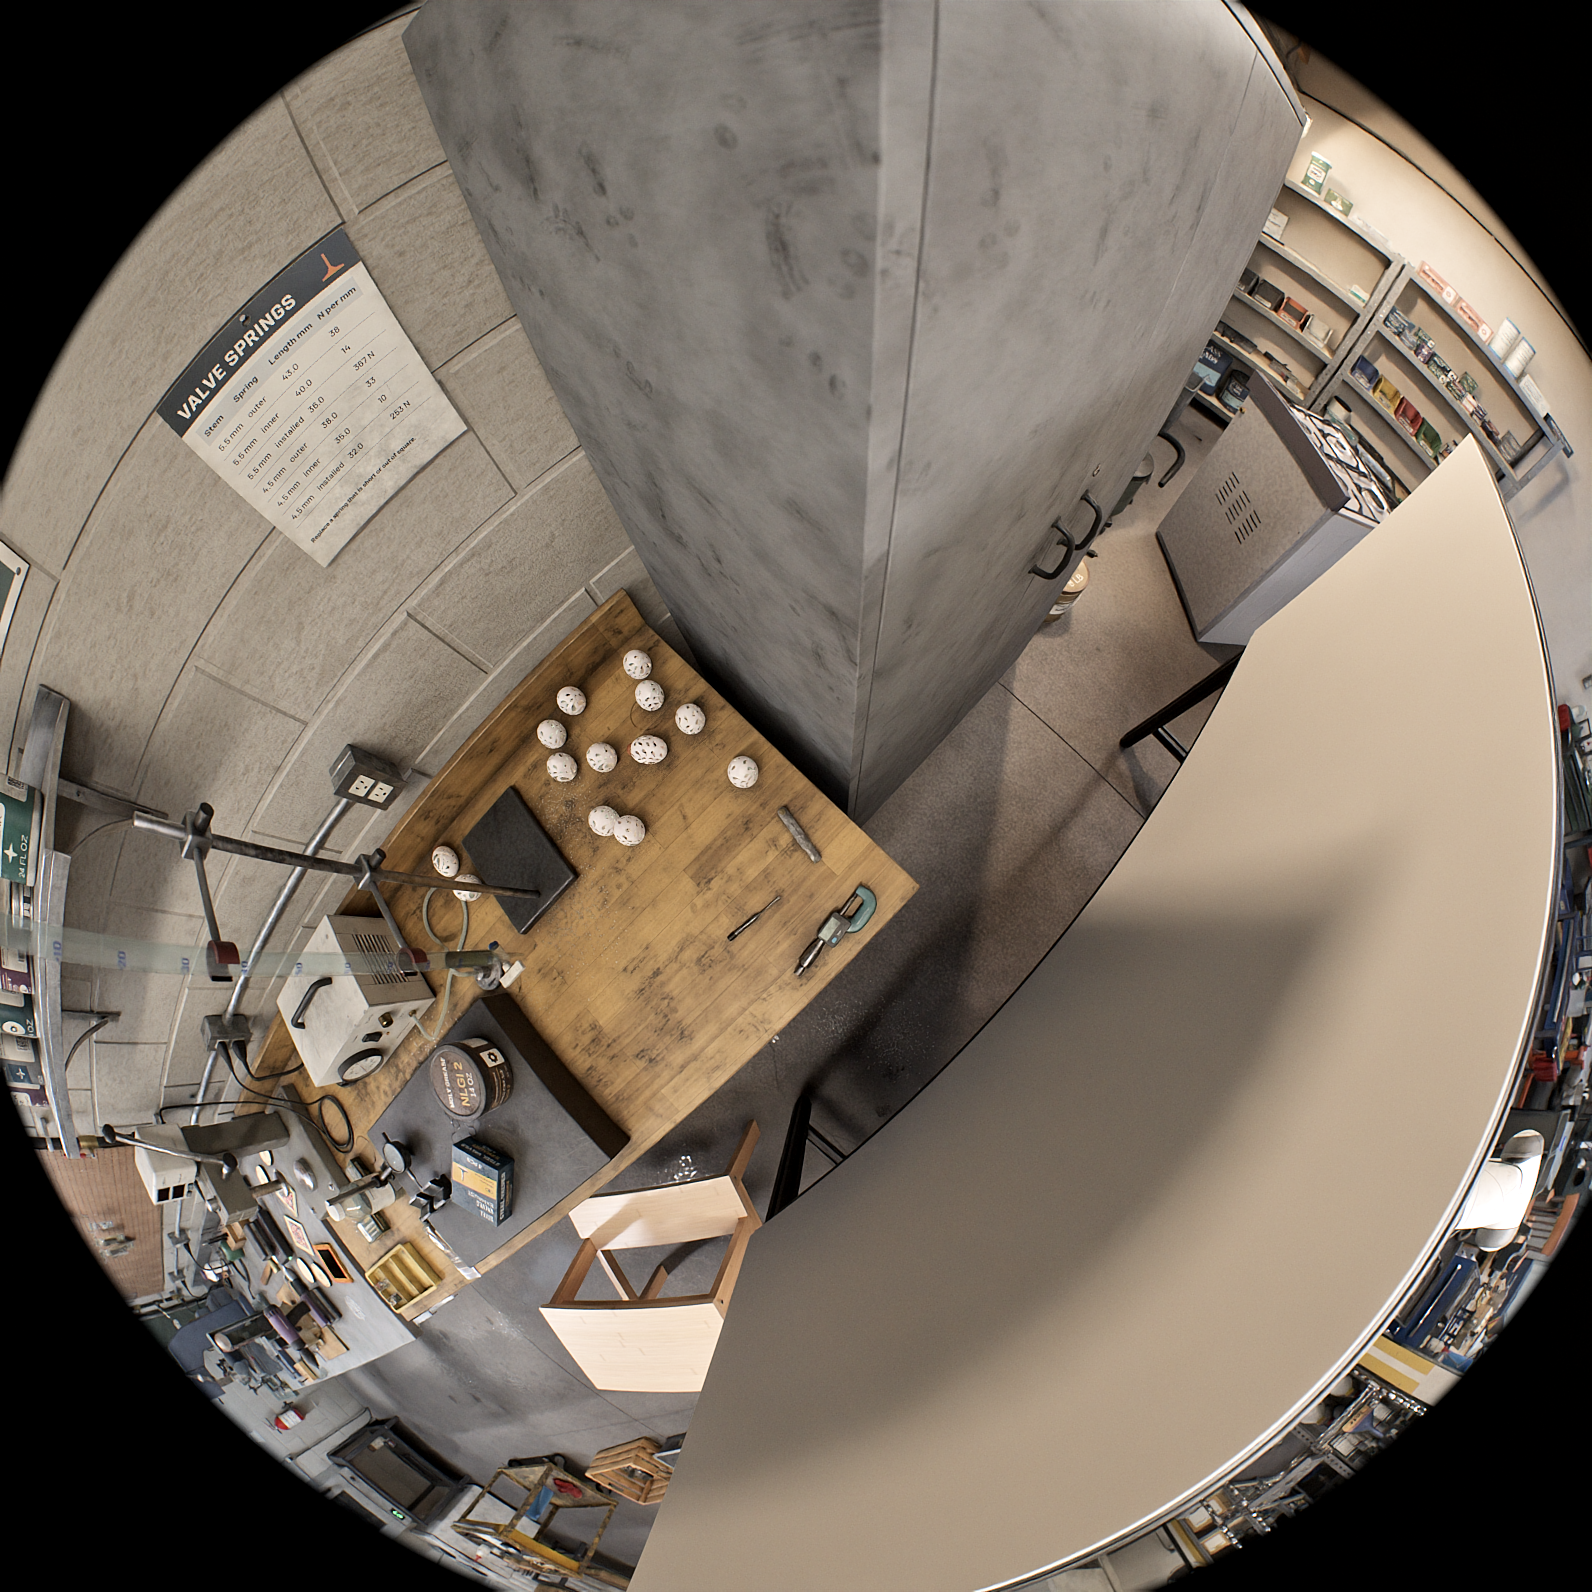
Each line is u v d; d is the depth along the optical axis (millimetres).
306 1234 480
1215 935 425
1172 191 141
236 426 167
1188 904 520
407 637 506
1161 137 90
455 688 629
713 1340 646
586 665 788
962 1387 178
